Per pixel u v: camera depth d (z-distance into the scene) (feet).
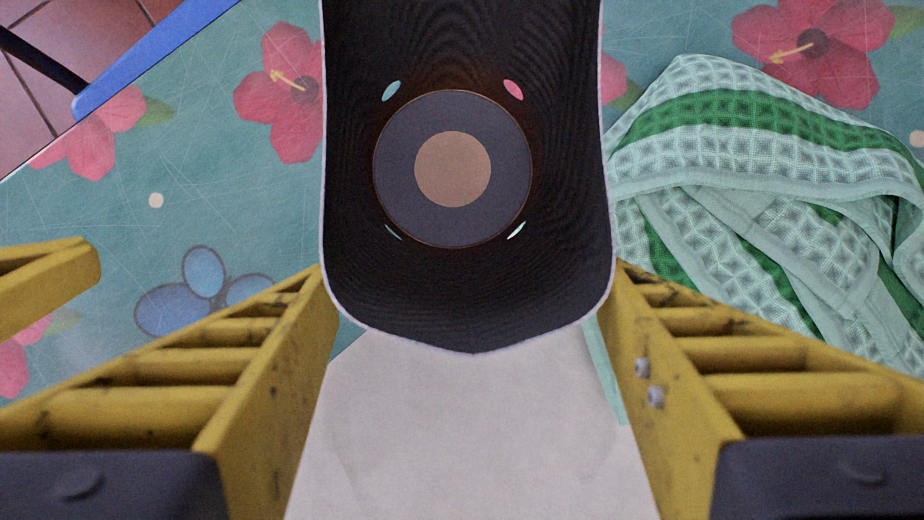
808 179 0.939
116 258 1.186
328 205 0.493
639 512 1.074
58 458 0.259
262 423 0.319
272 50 1.185
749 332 0.368
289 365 0.368
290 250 1.158
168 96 1.198
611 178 0.941
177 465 0.254
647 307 0.389
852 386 0.296
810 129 0.969
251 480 0.301
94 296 1.185
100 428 0.308
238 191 1.174
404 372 1.124
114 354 1.175
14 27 3.944
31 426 0.302
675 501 0.316
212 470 0.260
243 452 0.292
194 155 1.186
